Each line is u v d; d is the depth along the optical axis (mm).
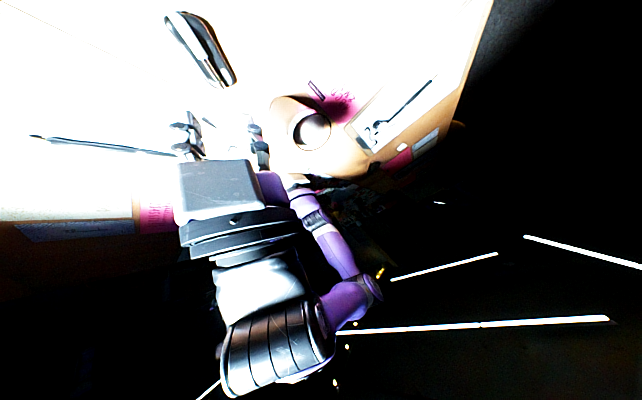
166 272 835
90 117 167
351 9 182
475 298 2930
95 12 120
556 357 1590
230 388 57
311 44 195
